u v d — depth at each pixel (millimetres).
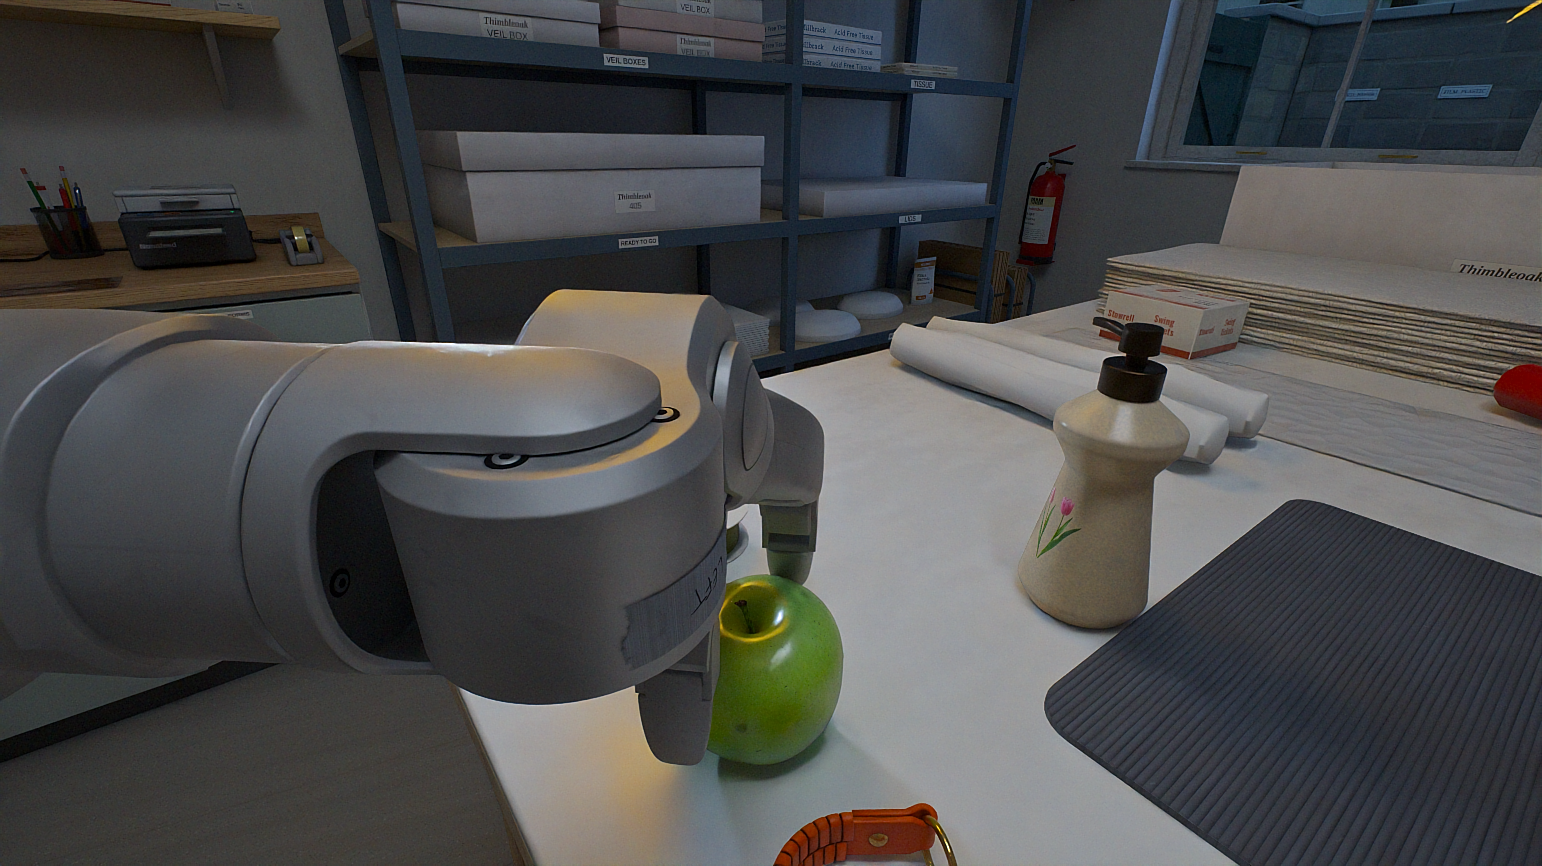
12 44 1348
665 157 1680
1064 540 385
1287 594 424
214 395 104
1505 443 647
